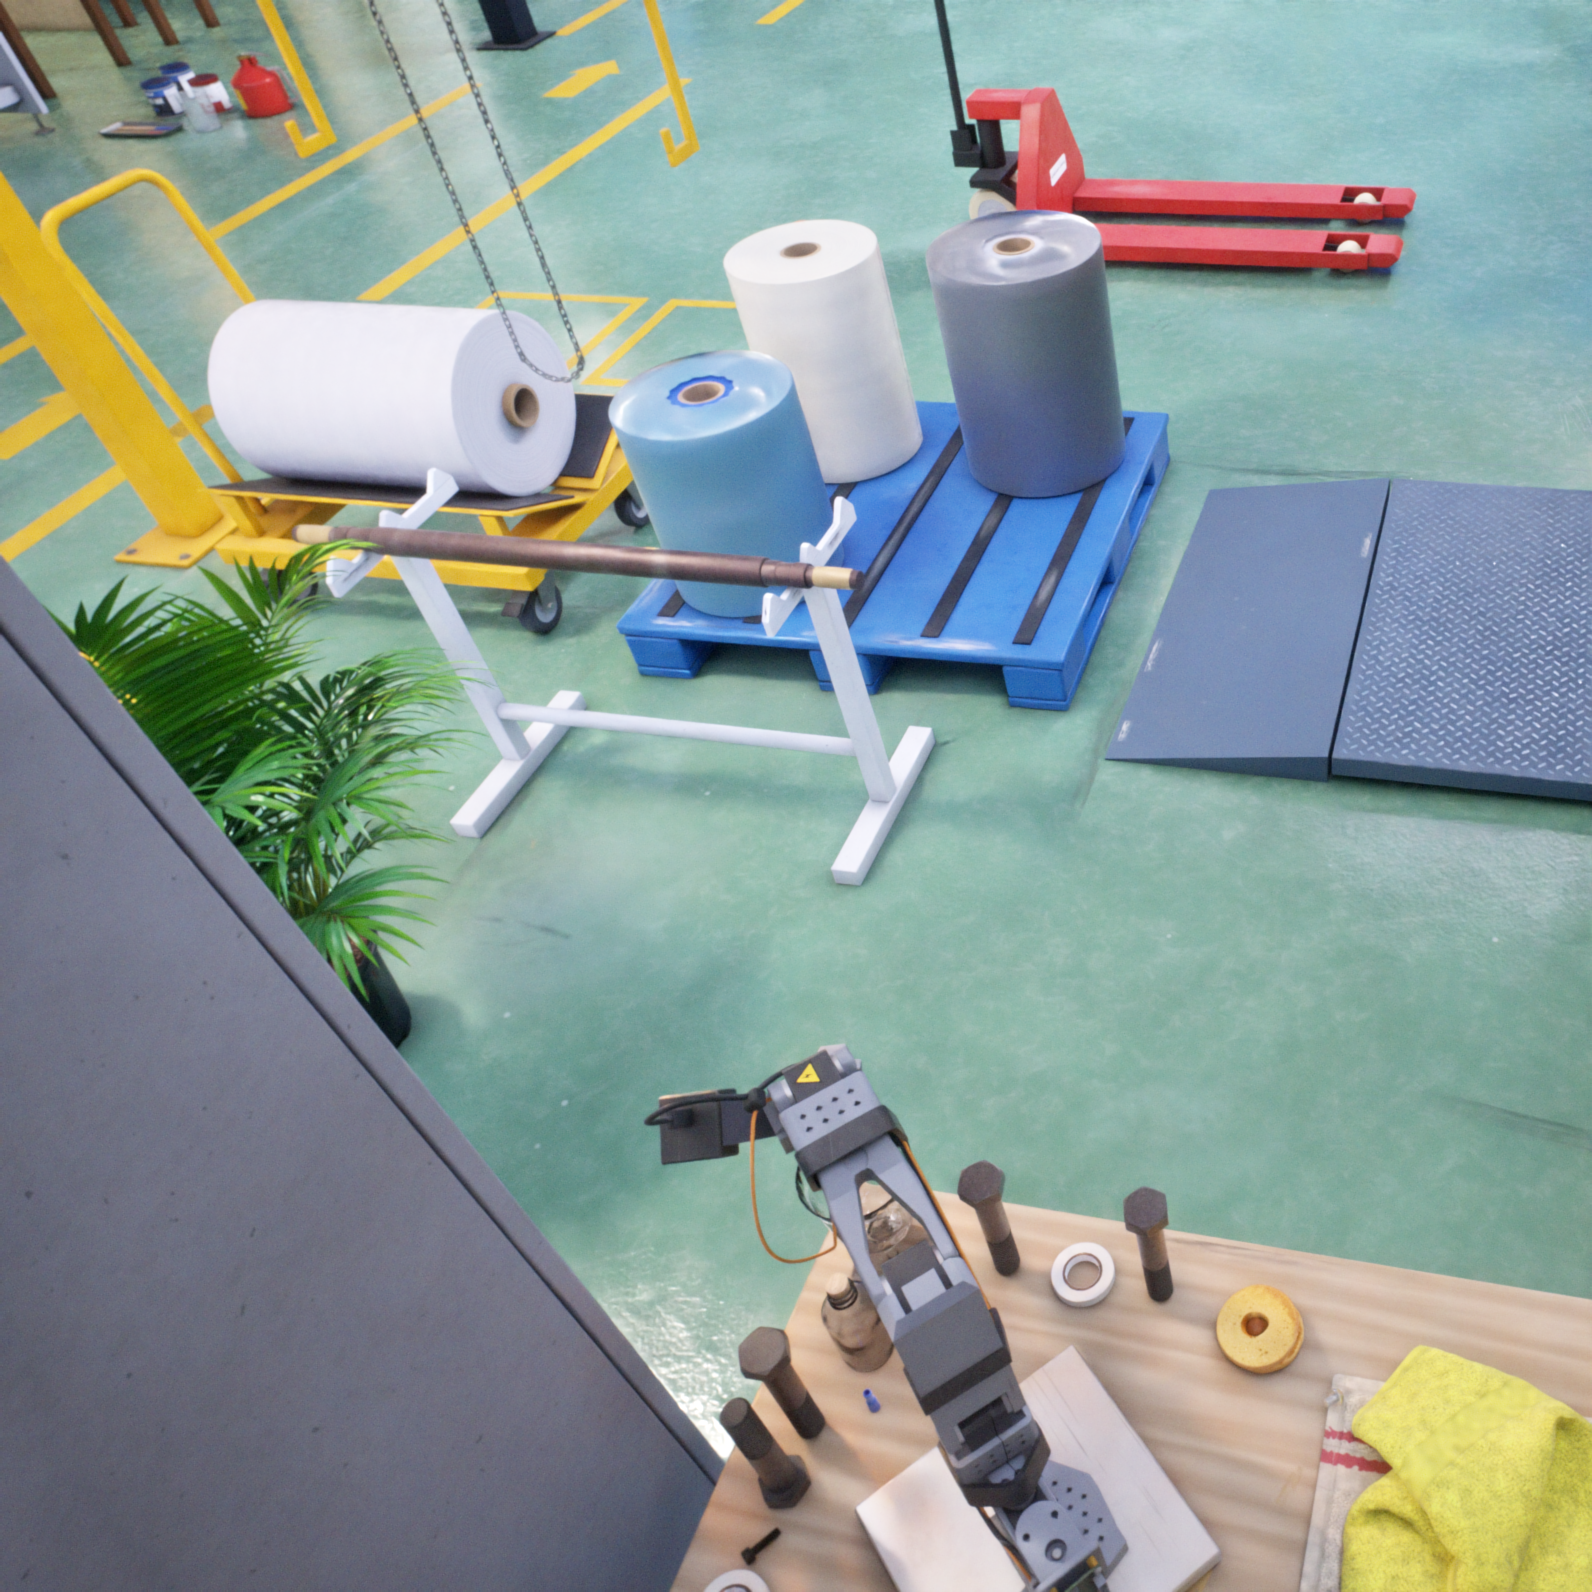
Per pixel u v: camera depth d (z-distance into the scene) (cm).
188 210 309.8
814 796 275.8
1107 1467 93.4
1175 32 626.9
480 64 647.0
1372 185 486.5
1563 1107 216.0
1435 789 268.1
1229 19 636.9
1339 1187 208.1
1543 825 259.7
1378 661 286.1
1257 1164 211.6
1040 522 317.5
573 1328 89.5
